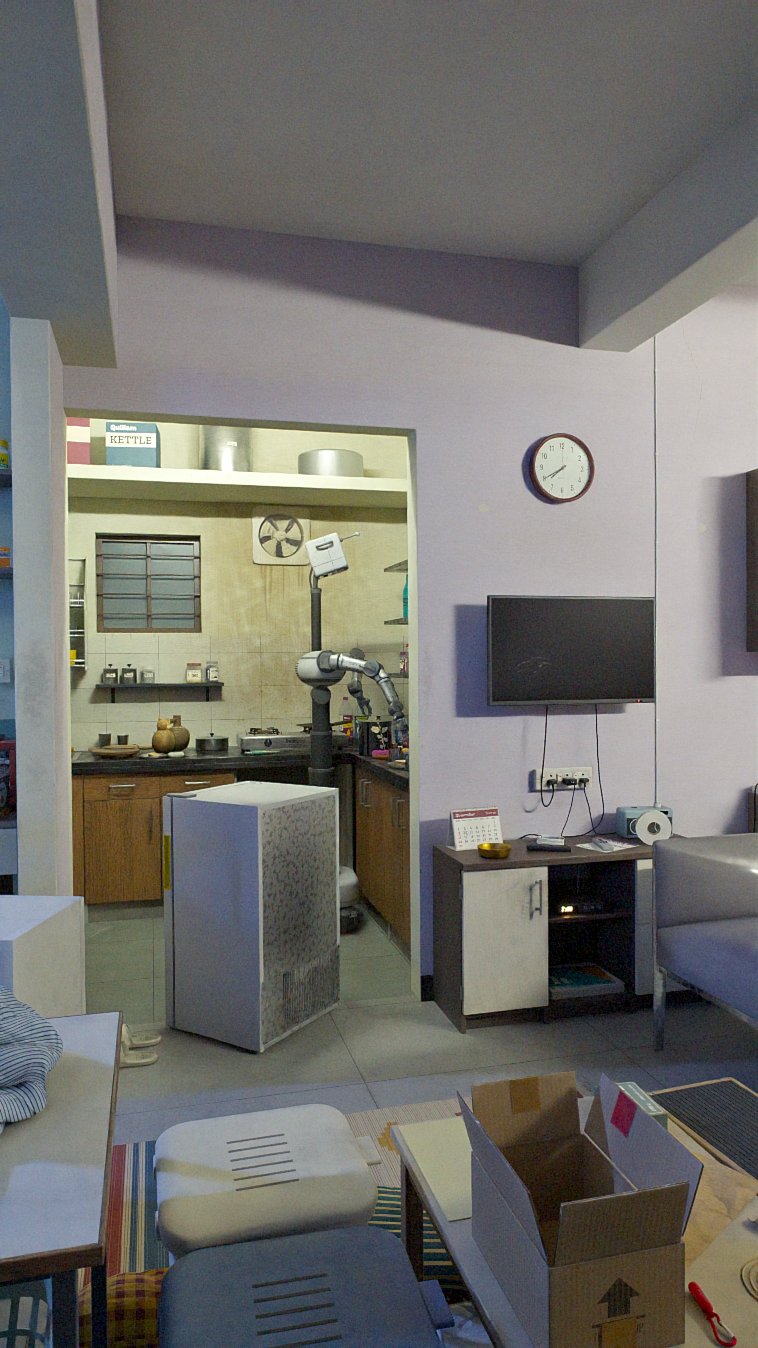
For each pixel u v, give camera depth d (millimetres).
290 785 3473
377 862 4372
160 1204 1345
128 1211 2149
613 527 3659
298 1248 1235
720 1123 1667
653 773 3721
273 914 3049
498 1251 1227
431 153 2787
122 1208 2161
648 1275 1107
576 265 3587
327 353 3348
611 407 3649
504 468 3534
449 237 3341
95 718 5094
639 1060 2945
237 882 3033
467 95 2502
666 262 2994
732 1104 1740
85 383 3132
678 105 2555
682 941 2872
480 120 2618
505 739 3552
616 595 3667
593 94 2502
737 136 2628
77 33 1475
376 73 2405
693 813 3772
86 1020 1487
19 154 1824
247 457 4892
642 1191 1078
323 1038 3136
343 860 4990
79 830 4513
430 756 3473
